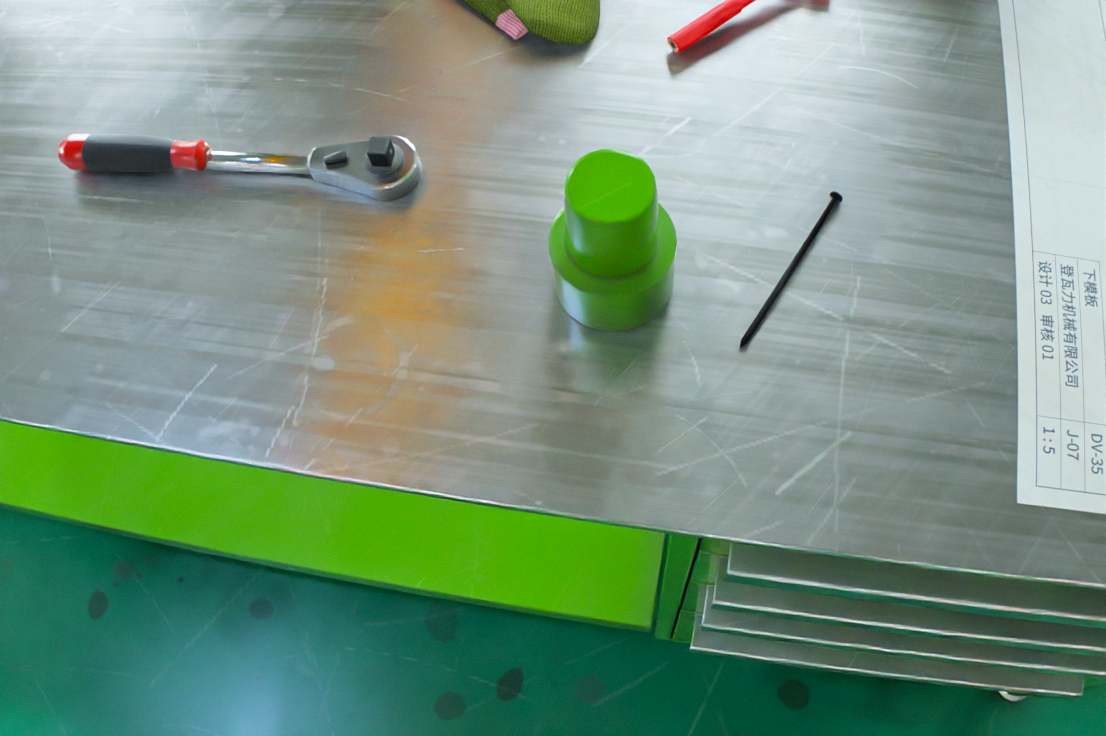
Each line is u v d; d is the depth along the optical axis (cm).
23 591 136.9
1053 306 52.9
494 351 54.7
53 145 63.7
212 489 119.7
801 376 52.7
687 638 108.8
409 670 128.6
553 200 58.2
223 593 134.6
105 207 61.1
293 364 55.5
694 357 53.6
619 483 51.3
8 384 56.7
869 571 57.0
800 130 58.8
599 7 63.0
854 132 58.4
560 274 51.3
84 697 130.2
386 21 64.9
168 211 60.5
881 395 51.8
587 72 61.7
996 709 119.6
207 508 118.8
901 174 57.0
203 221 59.9
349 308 56.6
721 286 55.1
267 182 60.6
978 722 119.2
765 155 58.2
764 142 58.6
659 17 63.1
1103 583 46.8
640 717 123.8
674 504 50.6
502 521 115.2
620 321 53.3
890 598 57.0
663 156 58.8
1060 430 50.1
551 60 62.4
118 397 55.7
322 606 132.9
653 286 51.0
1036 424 50.3
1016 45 60.1
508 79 62.0
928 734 119.4
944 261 54.6
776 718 122.2
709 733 122.3
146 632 133.2
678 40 60.7
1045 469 49.3
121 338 57.2
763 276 55.1
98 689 130.5
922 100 59.0
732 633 78.7
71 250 60.1
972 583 56.1
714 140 58.9
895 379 52.1
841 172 57.4
